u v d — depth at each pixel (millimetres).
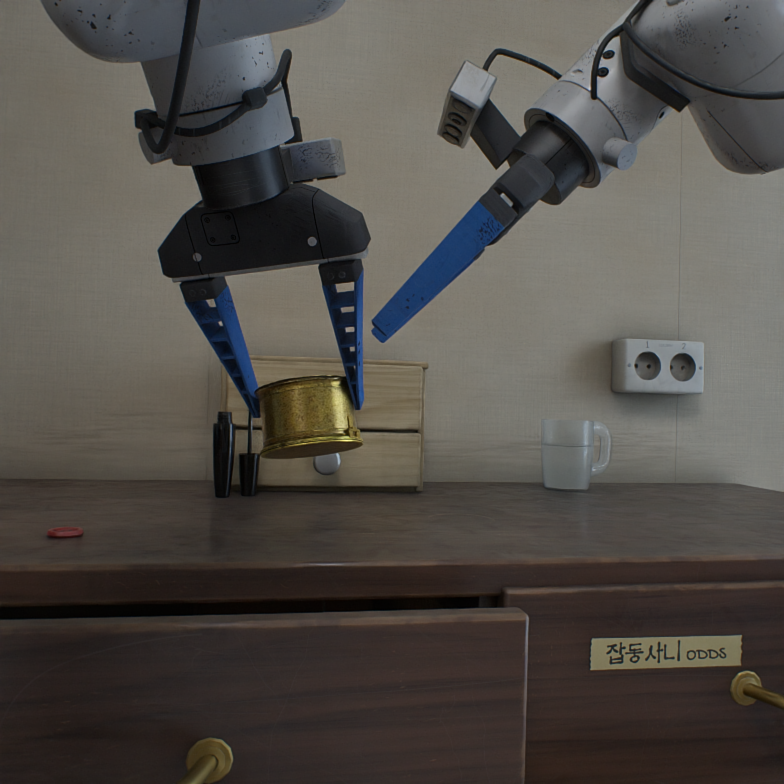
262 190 435
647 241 1024
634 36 458
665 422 1026
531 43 996
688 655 502
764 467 1054
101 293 890
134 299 897
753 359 1053
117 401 892
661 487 953
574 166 511
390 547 517
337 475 811
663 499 829
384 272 955
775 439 1058
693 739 502
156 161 416
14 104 874
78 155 887
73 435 882
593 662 489
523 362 988
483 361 978
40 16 880
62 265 882
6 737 371
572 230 1004
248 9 321
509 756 420
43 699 375
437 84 971
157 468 899
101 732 380
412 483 826
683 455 1030
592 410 1006
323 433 494
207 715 390
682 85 471
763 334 1056
